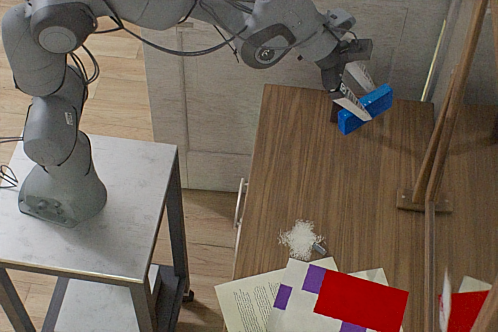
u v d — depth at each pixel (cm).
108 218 193.8
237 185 300.5
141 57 347.8
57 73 155.4
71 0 137.9
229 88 256.0
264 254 191.1
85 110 329.3
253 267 188.9
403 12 222.3
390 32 229.1
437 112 224.8
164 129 276.2
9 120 325.7
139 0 139.6
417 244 193.1
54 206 188.3
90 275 186.6
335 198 201.0
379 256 191.1
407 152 210.0
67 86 164.0
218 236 293.7
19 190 198.4
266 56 152.7
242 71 248.8
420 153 209.9
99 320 238.4
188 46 242.8
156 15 142.2
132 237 190.7
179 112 267.8
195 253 289.4
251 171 205.7
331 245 192.8
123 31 357.4
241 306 182.7
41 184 188.1
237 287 185.6
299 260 190.2
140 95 334.5
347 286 186.0
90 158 182.9
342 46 160.4
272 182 203.7
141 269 185.5
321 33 154.1
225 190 304.0
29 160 204.1
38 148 160.9
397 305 183.1
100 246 189.1
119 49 350.5
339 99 162.8
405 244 193.1
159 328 247.9
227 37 238.4
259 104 261.2
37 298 277.5
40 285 280.6
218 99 260.9
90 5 139.5
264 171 205.8
